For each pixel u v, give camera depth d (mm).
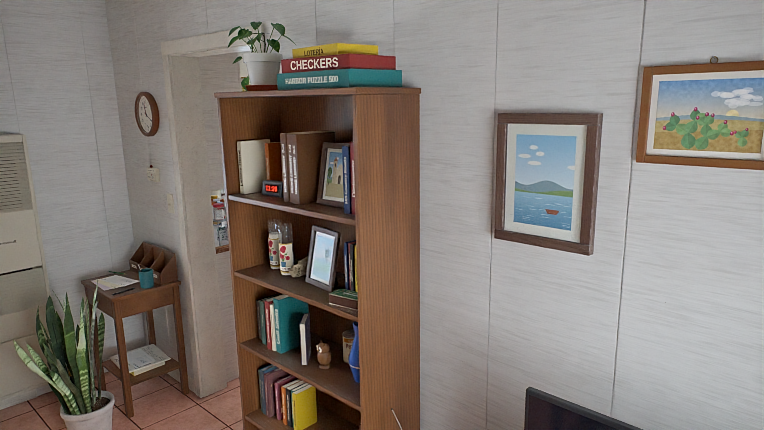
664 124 1320
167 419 3159
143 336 3882
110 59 3476
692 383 1380
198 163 3147
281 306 2189
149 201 3454
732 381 1317
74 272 3494
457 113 1732
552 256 1587
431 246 1900
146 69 3175
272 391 2369
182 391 3419
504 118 1588
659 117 1325
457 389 1928
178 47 2846
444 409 1987
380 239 1753
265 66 2052
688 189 1312
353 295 1852
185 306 3348
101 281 3271
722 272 1292
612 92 1395
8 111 3125
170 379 3613
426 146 1841
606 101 1409
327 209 1865
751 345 1276
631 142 1383
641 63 1337
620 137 1400
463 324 1859
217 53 2837
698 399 1377
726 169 1251
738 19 1190
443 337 1932
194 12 2711
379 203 1727
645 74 1319
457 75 1709
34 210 3154
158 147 3239
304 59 1765
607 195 1448
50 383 2695
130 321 3799
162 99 3101
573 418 1327
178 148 3055
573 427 1331
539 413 1391
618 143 1406
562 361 1622
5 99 3107
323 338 2359
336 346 2280
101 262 3605
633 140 1383
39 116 3238
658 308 1406
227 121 2143
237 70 3310
